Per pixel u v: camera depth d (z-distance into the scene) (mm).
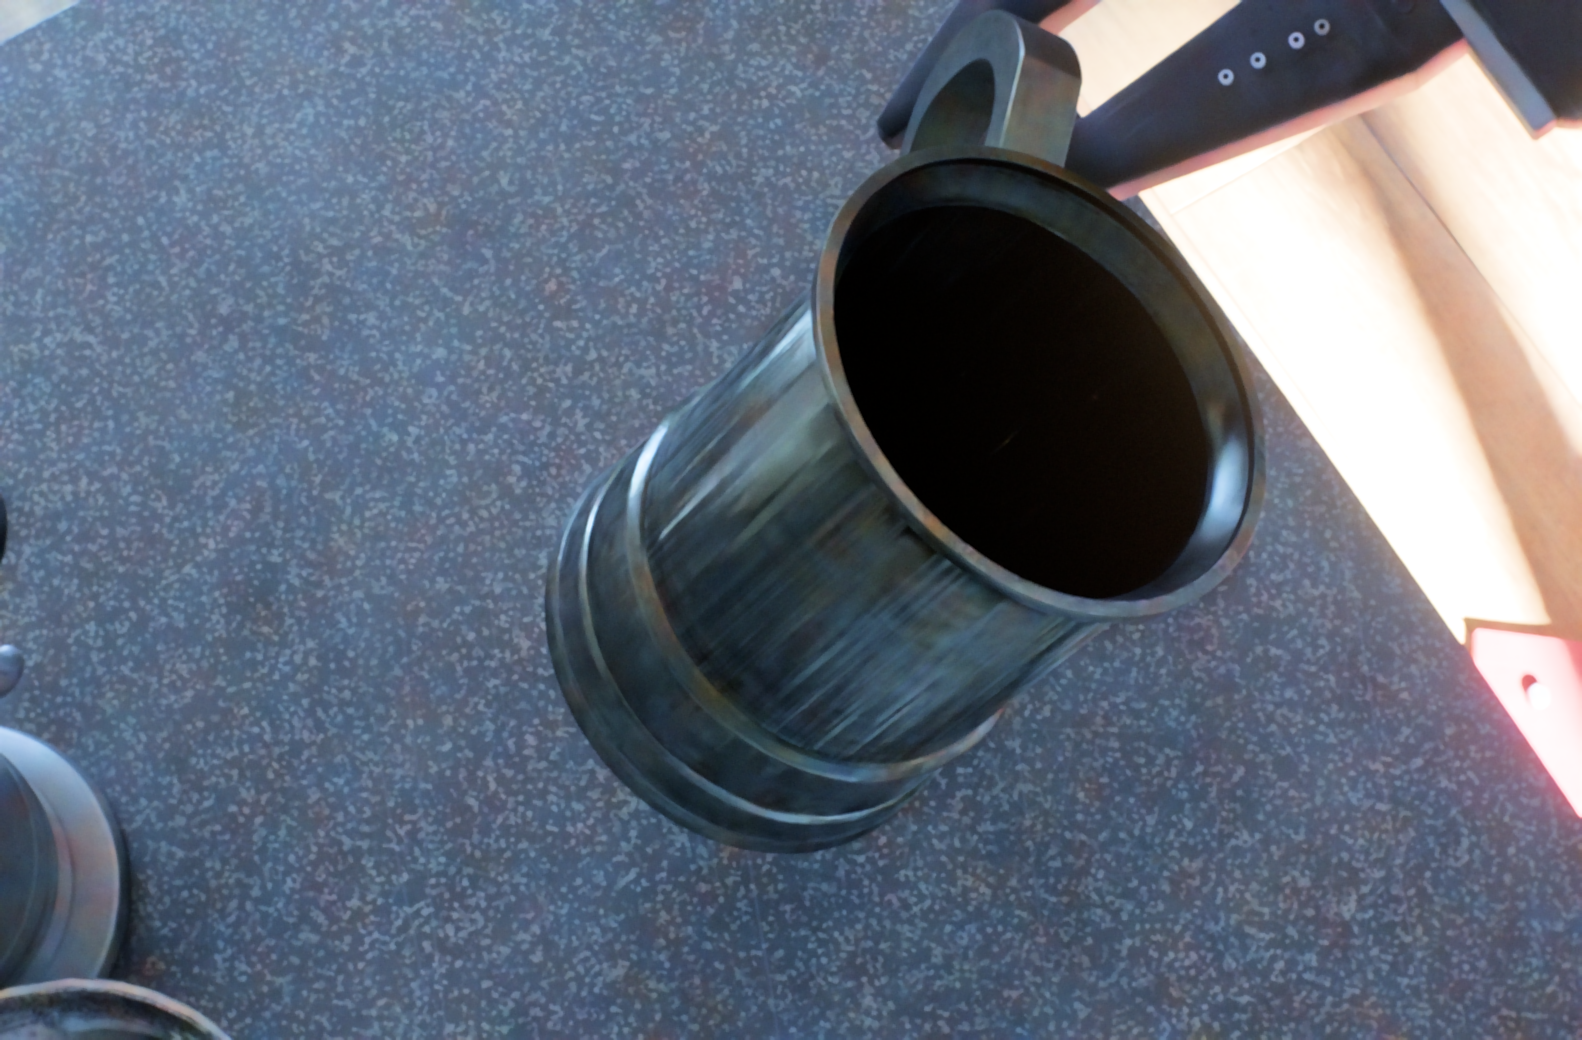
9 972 488
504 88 621
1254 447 347
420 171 611
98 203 608
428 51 625
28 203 609
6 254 603
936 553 315
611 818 547
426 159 613
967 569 306
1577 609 1512
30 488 578
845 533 324
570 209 607
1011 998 531
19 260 602
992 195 353
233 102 620
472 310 596
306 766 551
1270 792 549
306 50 626
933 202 348
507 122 617
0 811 465
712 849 544
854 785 383
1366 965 533
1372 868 542
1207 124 395
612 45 626
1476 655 1487
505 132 616
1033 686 559
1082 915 538
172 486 578
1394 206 1624
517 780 550
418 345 592
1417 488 1544
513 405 586
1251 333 1586
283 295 598
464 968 534
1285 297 1597
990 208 355
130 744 553
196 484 578
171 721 555
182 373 590
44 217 607
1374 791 549
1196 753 552
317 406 586
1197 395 358
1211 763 552
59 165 613
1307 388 1571
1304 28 388
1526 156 1640
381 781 550
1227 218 1620
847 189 609
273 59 625
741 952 535
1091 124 403
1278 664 561
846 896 540
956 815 547
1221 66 394
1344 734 554
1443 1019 528
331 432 584
